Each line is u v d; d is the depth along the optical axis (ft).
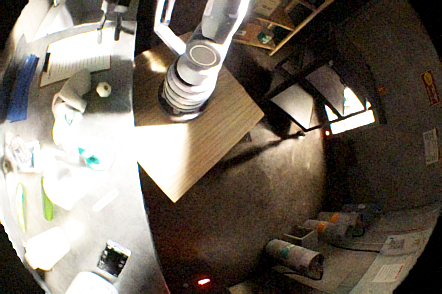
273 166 5.781
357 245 4.102
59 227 1.064
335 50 2.981
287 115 5.787
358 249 3.657
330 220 5.417
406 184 4.272
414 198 3.662
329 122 5.015
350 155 7.283
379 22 4.331
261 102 5.921
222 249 4.469
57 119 1.137
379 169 5.797
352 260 3.449
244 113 2.637
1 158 0.726
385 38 4.397
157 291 1.283
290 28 5.352
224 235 4.602
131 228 1.399
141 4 4.461
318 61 3.461
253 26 5.292
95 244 1.198
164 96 1.954
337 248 4.580
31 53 1.118
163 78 2.264
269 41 6.671
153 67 2.240
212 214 4.630
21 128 1.041
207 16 0.932
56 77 1.333
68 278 0.874
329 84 4.676
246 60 6.444
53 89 1.314
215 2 0.825
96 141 1.429
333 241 4.289
